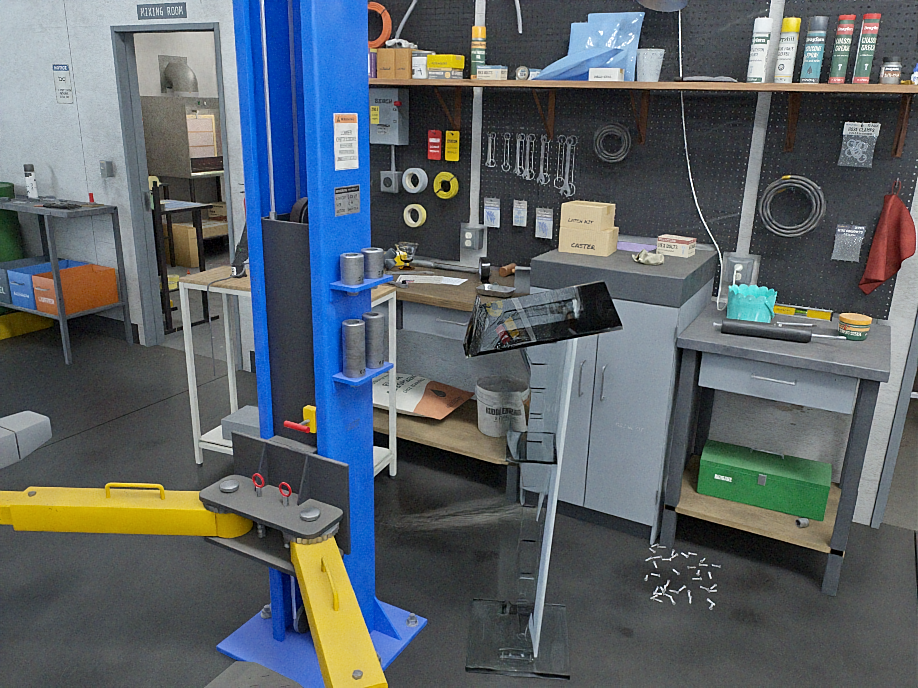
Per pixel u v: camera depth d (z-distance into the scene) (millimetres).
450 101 3656
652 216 3329
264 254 2059
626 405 2938
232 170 4487
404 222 3967
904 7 2699
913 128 2781
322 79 1818
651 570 2895
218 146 8404
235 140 4415
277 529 2016
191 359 3432
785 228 3000
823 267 3049
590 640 2507
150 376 4739
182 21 4373
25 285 4929
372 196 4024
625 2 3151
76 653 2387
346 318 2070
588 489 3119
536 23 3355
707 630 2571
